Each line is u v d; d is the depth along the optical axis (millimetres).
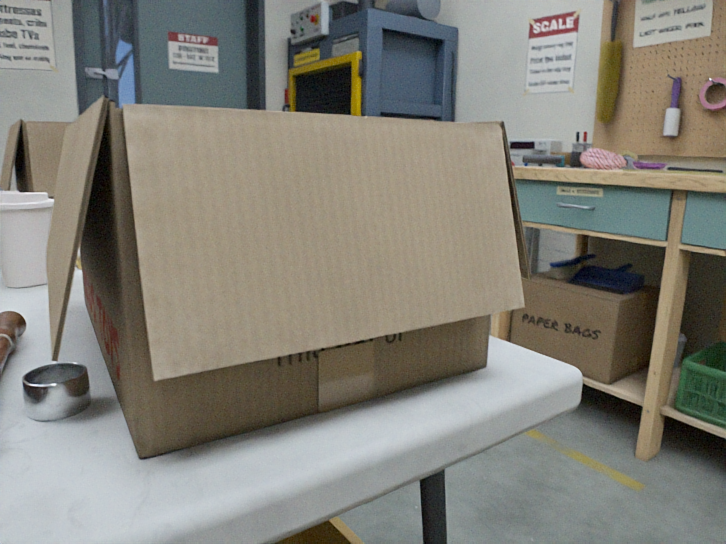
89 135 300
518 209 464
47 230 735
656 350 1560
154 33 2917
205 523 280
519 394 432
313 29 2866
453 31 2853
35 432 350
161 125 287
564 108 2419
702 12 1850
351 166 349
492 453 1676
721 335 1875
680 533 1296
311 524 324
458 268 392
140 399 315
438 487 486
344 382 393
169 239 285
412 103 2794
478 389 434
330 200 339
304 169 331
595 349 1795
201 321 291
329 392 387
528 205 1884
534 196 1859
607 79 2128
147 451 323
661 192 1492
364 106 2636
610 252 2314
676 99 1941
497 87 2724
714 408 1482
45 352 493
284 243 320
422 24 2724
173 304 284
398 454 356
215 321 295
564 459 1641
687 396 1551
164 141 287
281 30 3190
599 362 1787
